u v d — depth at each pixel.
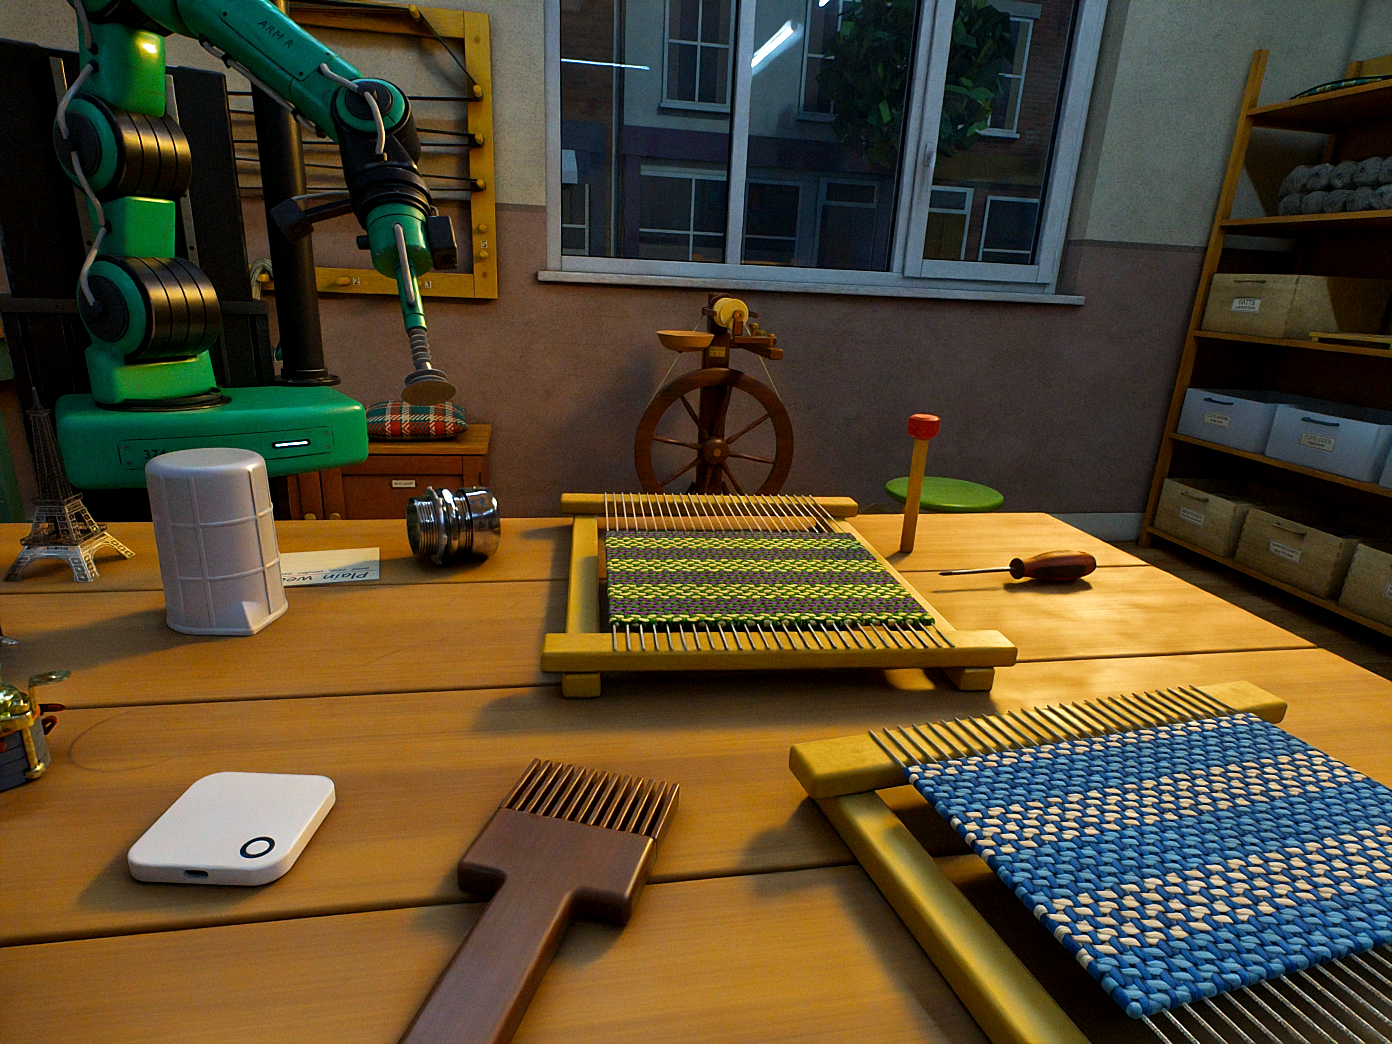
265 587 0.535
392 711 0.444
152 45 0.812
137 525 0.716
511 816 0.343
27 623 0.524
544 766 0.379
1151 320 3.065
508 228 2.550
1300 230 2.924
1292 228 2.858
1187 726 0.401
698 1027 0.267
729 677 0.500
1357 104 2.545
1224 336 2.883
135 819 0.351
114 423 0.849
